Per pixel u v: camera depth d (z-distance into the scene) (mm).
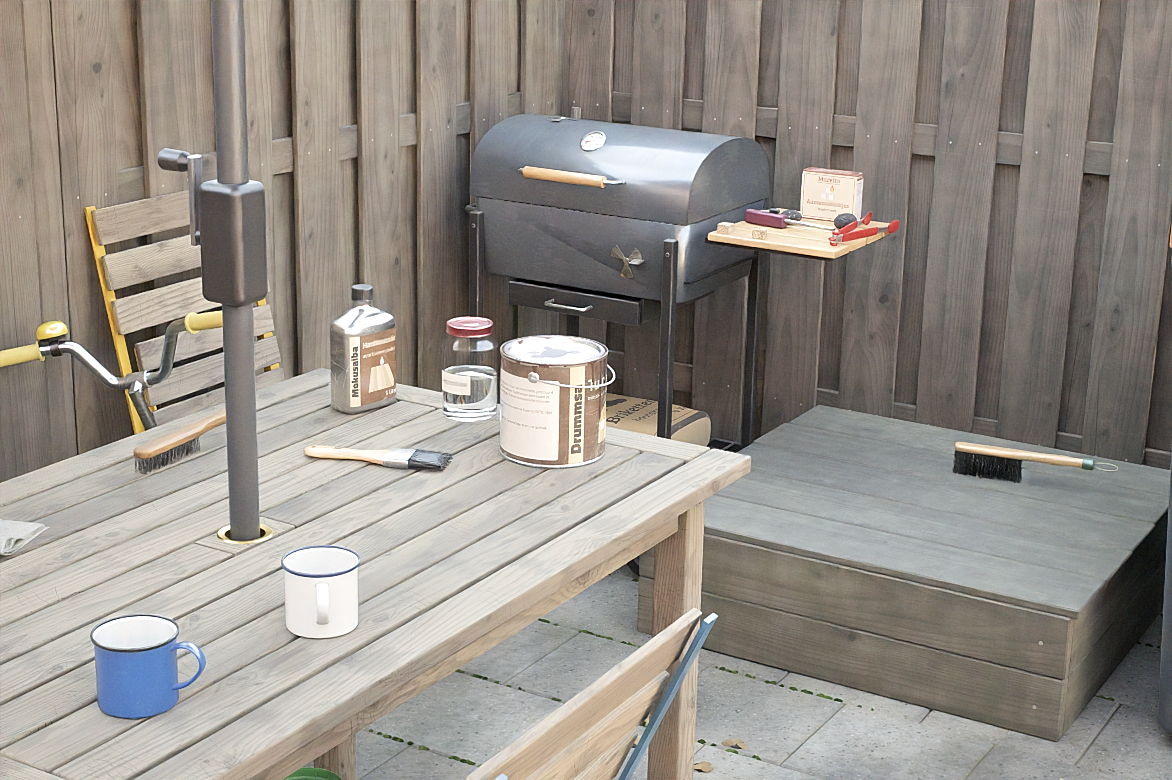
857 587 3631
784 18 4444
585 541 2399
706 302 4738
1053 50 4133
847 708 3610
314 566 2154
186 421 2835
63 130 3394
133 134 3594
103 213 3472
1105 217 4163
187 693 1963
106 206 3517
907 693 3630
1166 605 3407
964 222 4334
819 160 4485
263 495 2536
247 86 3798
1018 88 4229
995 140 4251
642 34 4650
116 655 1881
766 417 4728
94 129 3458
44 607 2172
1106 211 4157
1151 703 3660
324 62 3994
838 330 4604
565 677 3713
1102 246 4182
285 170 3969
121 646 1957
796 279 4592
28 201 3351
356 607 2120
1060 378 4305
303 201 4012
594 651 3832
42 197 3377
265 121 3863
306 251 4049
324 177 4059
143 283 3685
